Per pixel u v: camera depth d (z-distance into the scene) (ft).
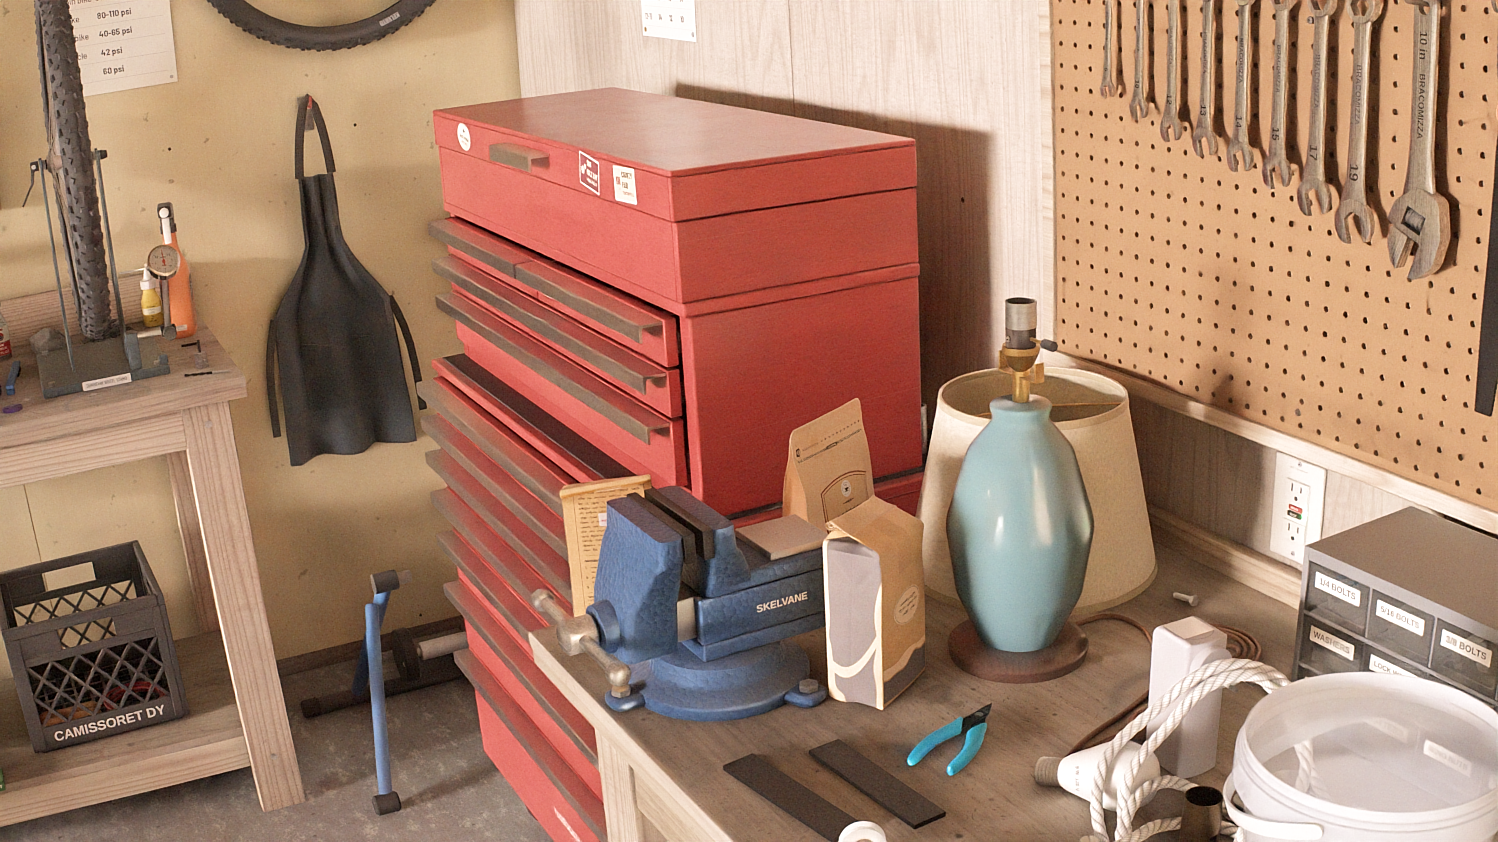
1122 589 5.190
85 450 8.315
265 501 10.846
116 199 9.748
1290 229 4.704
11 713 9.555
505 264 6.943
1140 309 5.450
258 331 10.491
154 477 10.391
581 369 6.613
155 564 10.555
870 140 5.918
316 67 10.173
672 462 5.925
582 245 6.399
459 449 7.790
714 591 4.595
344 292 10.616
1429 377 4.311
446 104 10.702
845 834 3.830
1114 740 3.911
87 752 9.061
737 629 4.670
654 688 4.694
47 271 9.642
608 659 4.370
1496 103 3.871
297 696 10.977
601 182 6.043
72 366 8.605
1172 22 4.880
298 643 11.258
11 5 9.034
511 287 7.263
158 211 9.190
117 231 9.811
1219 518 5.405
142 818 9.378
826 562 4.533
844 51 6.994
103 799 9.016
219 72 9.855
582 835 7.615
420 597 11.650
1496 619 3.656
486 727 8.909
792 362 5.926
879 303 6.044
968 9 6.089
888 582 4.485
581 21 9.683
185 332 9.445
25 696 8.840
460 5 10.541
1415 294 4.296
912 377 6.218
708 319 5.700
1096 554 5.122
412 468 11.339
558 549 6.611
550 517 6.844
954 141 6.386
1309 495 4.950
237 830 9.252
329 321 10.536
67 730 9.043
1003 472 4.542
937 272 6.713
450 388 8.100
